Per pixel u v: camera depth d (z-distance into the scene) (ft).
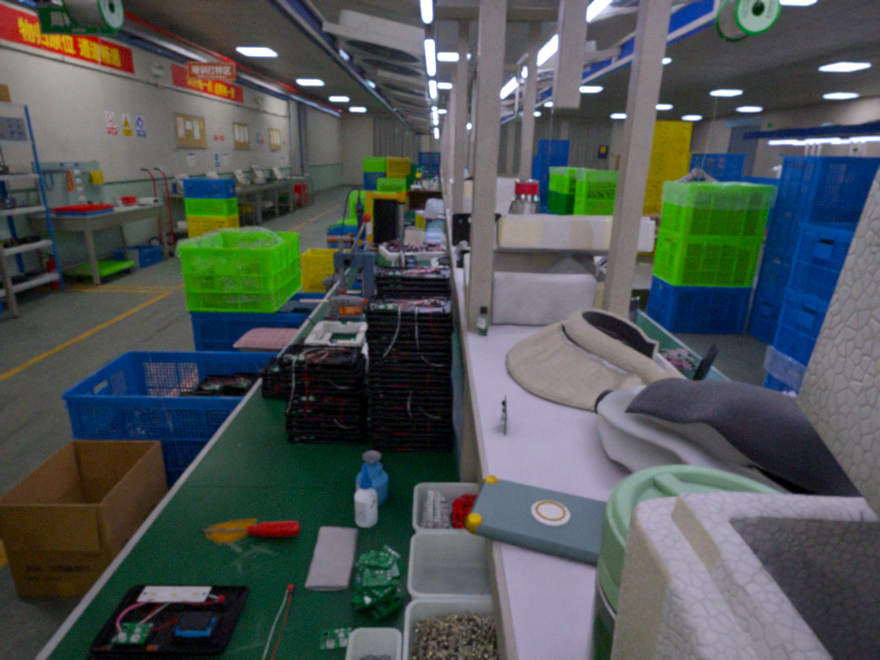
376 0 6.150
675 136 25.441
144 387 8.483
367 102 61.140
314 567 2.898
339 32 8.389
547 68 9.997
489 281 3.162
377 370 3.839
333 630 2.537
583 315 2.652
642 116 2.876
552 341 2.601
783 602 0.391
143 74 24.624
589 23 23.138
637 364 2.383
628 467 1.751
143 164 24.792
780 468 1.352
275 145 44.673
